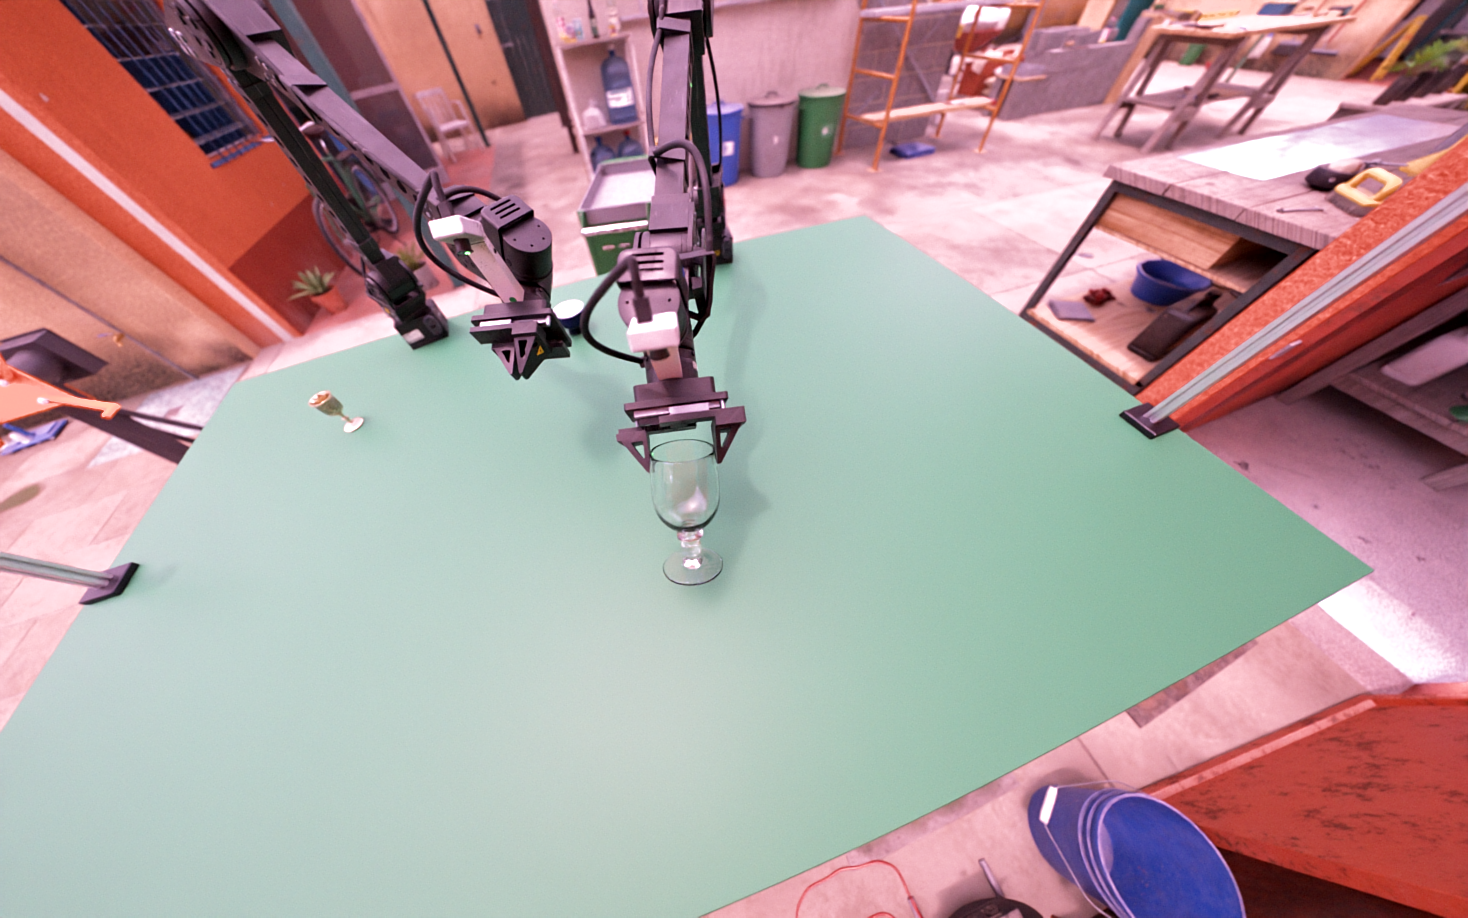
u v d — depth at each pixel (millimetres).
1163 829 733
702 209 800
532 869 325
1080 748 951
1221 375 449
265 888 327
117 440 2175
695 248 346
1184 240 1110
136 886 332
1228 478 483
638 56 2898
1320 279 839
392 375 798
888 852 875
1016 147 3723
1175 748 926
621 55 2862
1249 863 729
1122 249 2389
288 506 607
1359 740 786
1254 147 1197
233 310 2400
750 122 3329
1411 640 997
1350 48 4484
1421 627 1013
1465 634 990
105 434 2223
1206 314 1210
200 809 367
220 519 604
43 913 324
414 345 843
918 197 3097
